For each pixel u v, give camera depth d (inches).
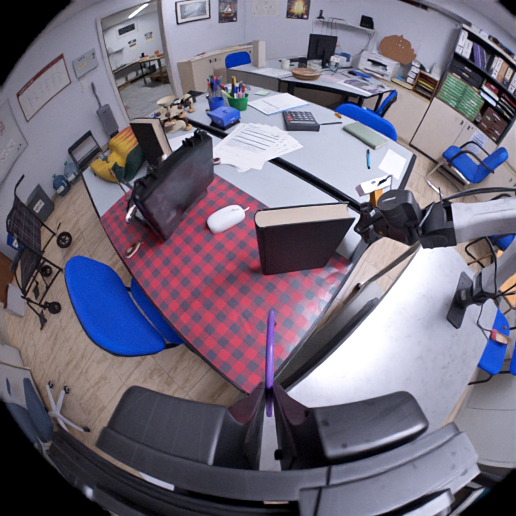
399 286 19.25
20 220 19.35
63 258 46.07
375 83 57.68
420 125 72.79
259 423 2.62
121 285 23.91
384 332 16.97
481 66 28.56
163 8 36.26
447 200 11.93
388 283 51.19
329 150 30.73
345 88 48.46
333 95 79.76
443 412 11.98
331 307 47.64
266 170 27.45
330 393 14.23
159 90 116.21
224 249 21.46
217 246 21.57
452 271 20.38
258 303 19.04
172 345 24.76
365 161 30.23
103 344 12.03
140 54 129.42
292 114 34.53
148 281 19.00
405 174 29.90
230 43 89.96
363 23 51.08
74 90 36.27
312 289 20.01
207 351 16.44
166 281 19.23
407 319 17.57
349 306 39.45
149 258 20.25
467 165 55.38
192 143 14.51
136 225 22.16
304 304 19.26
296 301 19.36
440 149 73.91
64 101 34.96
